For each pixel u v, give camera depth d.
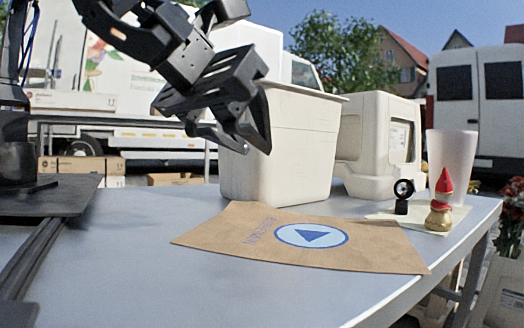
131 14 3.333
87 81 3.092
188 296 0.192
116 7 0.169
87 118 1.442
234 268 0.250
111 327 0.138
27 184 0.359
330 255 0.286
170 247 0.286
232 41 4.304
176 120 1.738
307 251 0.298
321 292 0.210
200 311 0.174
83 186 0.442
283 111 0.474
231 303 0.189
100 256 0.237
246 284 0.220
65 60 2.747
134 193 0.544
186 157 4.017
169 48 0.199
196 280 0.220
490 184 4.434
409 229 0.378
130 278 0.206
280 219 0.425
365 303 0.190
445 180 0.353
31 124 2.599
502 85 3.263
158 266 0.237
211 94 0.227
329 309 0.184
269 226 0.386
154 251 0.270
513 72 3.094
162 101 0.258
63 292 0.161
